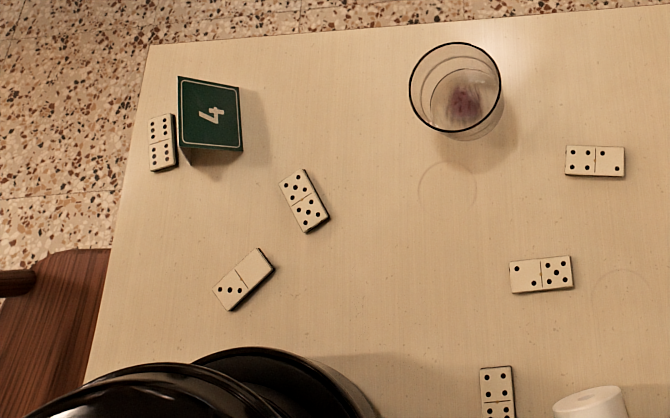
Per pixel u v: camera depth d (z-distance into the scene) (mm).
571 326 407
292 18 1292
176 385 232
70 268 650
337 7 1308
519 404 382
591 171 449
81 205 1086
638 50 503
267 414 243
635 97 485
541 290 418
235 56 486
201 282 405
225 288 398
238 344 388
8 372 600
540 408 382
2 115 1159
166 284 403
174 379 238
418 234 431
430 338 399
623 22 513
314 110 469
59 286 641
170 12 1286
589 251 431
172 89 470
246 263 407
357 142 460
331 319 401
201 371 250
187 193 433
